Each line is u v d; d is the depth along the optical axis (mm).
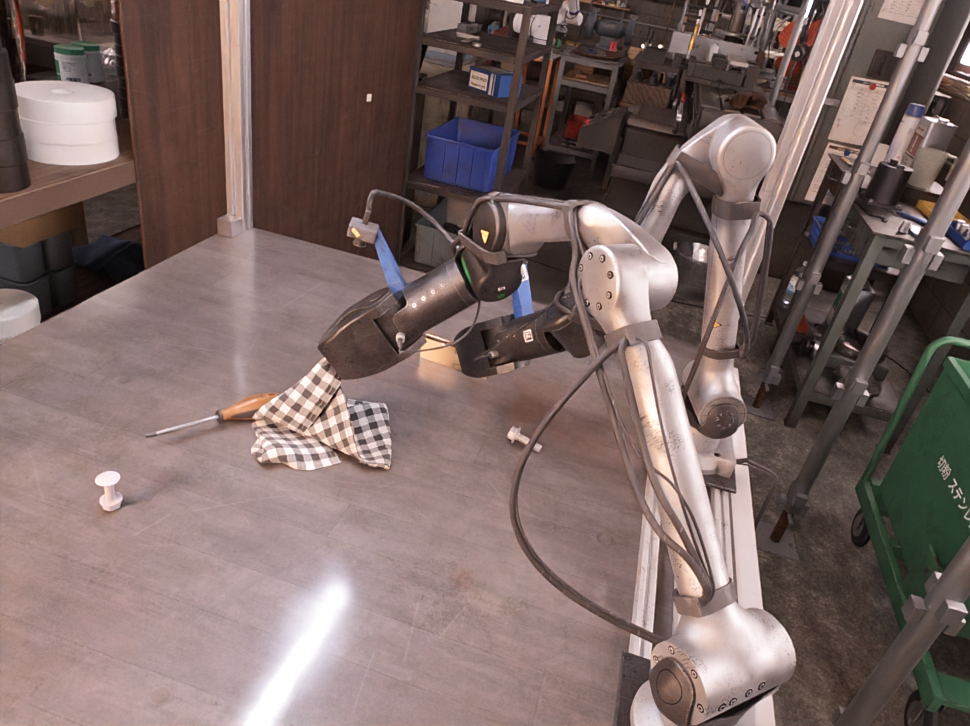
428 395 1091
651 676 583
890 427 2167
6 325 1466
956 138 4348
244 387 1031
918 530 1897
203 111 1639
